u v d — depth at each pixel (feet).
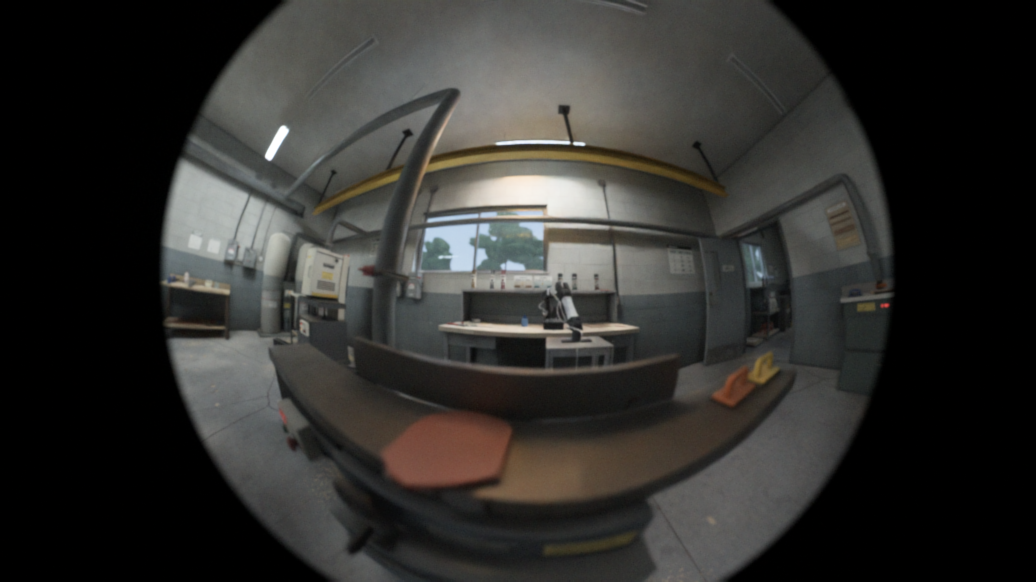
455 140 6.653
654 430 0.661
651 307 6.793
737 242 5.653
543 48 2.551
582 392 1.033
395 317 7.282
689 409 0.717
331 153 3.123
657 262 7.134
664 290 6.881
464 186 8.329
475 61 2.920
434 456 0.495
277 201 3.326
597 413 0.989
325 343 3.973
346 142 3.065
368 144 5.243
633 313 6.809
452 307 7.247
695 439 0.423
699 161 5.667
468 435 0.732
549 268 7.341
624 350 6.547
